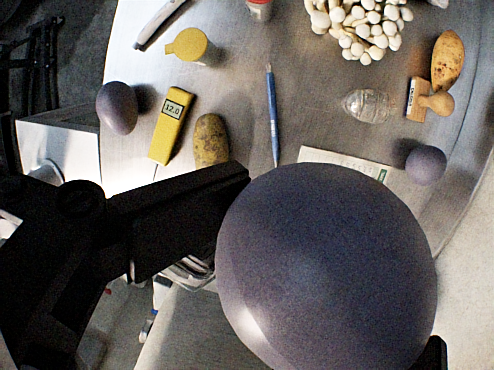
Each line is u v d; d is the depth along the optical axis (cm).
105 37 94.5
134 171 30.5
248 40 21.4
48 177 38.0
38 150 39.6
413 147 24.2
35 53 96.0
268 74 22.1
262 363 36.7
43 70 90.2
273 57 22.0
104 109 20.6
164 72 23.8
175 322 44.9
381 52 16.0
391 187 27.3
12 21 76.3
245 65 22.8
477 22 12.2
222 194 5.3
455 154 22.2
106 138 28.5
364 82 21.8
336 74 21.9
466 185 19.3
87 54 99.3
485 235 14.7
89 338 73.0
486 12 9.6
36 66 88.6
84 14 85.6
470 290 14.2
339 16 13.4
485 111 15.6
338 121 24.4
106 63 23.3
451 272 18.9
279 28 20.3
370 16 12.7
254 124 25.8
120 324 96.0
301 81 22.9
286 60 22.0
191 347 37.2
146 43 22.1
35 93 112.1
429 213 26.4
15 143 136.8
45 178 37.0
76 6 81.8
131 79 24.4
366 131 24.4
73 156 39.0
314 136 25.7
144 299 119.4
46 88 97.9
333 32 18.8
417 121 21.5
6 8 45.1
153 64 23.4
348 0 12.8
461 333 12.2
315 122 24.9
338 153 25.8
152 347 39.1
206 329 42.1
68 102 115.0
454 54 13.6
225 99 24.8
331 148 26.0
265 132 26.1
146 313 110.4
